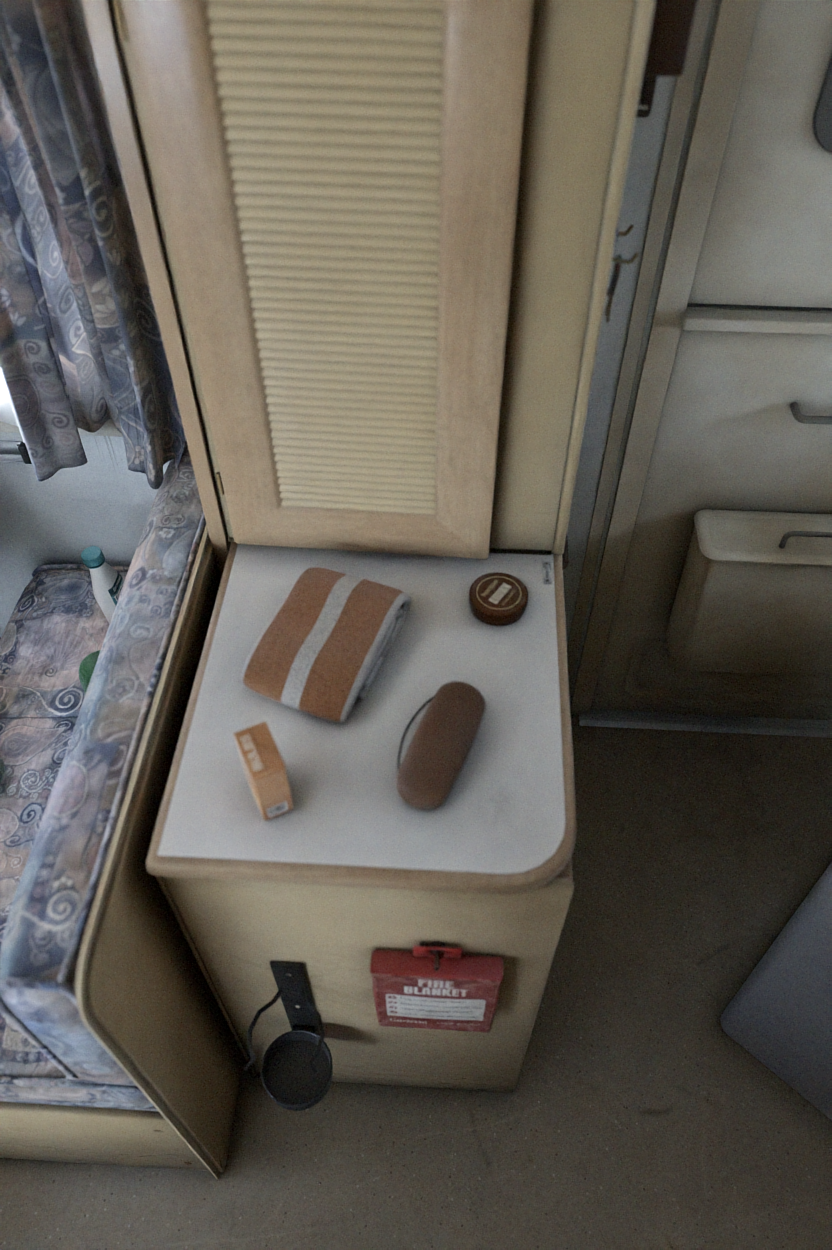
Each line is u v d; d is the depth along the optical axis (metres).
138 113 0.830
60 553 1.747
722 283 1.271
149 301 1.228
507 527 1.188
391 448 1.075
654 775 1.946
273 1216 1.441
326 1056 1.315
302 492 1.138
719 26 1.031
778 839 1.853
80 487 1.617
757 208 1.191
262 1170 1.481
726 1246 1.417
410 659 1.111
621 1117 1.531
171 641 1.131
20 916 0.934
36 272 1.208
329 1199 1.456
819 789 1.926
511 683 1.089
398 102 0.791
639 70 0.781
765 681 1.930
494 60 0.756
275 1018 1.325
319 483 1.125
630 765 1.962
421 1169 1.482
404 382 1.004
